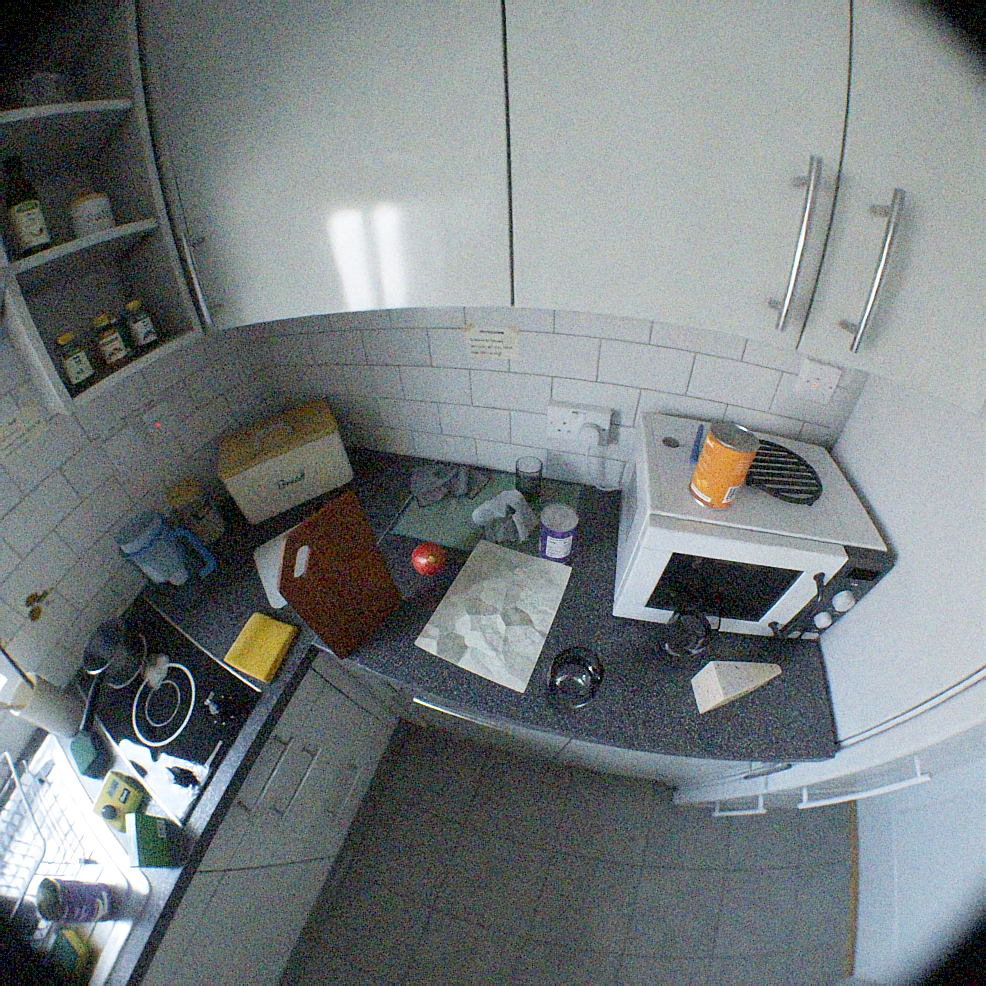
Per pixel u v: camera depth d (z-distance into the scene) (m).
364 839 0.850
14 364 0.291
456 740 1.163
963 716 0.160
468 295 0.380
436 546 0.683
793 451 0.566
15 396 0.307
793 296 0.233
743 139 0.187
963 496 0.242
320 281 0.413
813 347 0.282
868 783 0.370
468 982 0.471
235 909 0.322
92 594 0.511
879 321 0.229
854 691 0.375
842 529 0.405
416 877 0.759
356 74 0.220
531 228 0.311
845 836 0.598
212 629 0.588
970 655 0.181
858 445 0.499
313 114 0.257
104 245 0.303
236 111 0.252
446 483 0.926
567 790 0.997
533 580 0.692
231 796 0.365
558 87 0.207
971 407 0.211
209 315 0.459
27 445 0.348
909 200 0.142
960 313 0.169
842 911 0.381
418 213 0.327
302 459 0.824
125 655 0.454
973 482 0.225
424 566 0.660
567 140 0.241
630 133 0.220
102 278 0.419
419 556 0.664
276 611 0.635
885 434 0.420
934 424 0.302
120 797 0.268
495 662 0.563
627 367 0.684
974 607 0.195
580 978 0.465
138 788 0.307
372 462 1.025
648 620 0.585
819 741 0.369
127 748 0.354
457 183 0.295
